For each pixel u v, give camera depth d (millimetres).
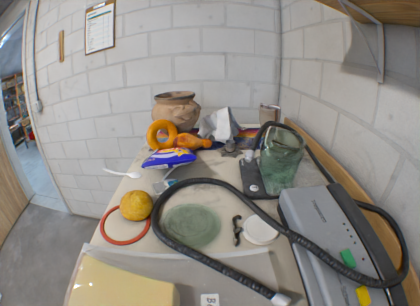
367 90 277
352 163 366
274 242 268
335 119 436
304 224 224
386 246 176
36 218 1189
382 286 84
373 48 211
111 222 304
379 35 169
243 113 932
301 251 193
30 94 777
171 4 635
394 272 94
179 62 797
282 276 208
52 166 1091
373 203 254
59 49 662
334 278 137
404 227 154
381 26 149
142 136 989
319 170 451
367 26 197
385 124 235
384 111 232
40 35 572
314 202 262
